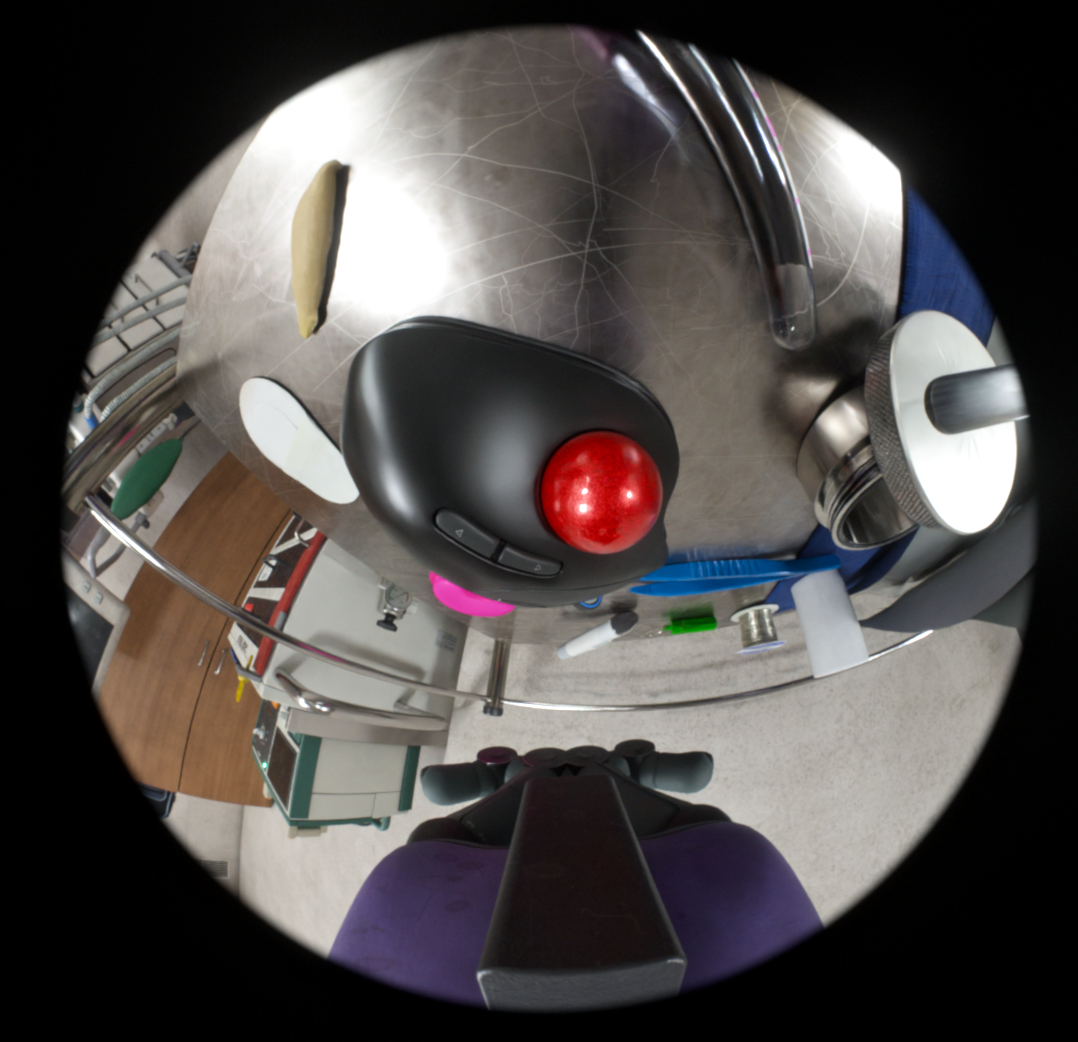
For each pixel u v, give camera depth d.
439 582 0.158
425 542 0.065
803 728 0.174
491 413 0.059
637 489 0.056
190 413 0.301
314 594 0.301
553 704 0.268
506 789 0.052
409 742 0.367
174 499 0.566
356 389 0.051
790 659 0.232
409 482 0.057
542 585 0.079
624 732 0.269
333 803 0.198
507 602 0.092
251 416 0.071
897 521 0.050
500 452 0.063
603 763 0.067
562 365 0.058
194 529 0.505
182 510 0.457
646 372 0.063
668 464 0.076
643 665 0.317
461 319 0.055
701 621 0.207
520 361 0.056
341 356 0.060
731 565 0.130
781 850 0.091
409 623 0.464
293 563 0.375
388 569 0.181
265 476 0.106
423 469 0.057
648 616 0.212
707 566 0.133
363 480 0.060
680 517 0.109
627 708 0.236
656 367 0.062
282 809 0.138
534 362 0.057
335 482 0.104
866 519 0.062
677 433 0.077
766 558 0.131
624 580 0.103
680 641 0.316
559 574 0.078
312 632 0.281
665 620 0.221
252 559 0.749
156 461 0.202
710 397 0.066
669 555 0.133
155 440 0.211
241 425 0.076
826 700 0.177
